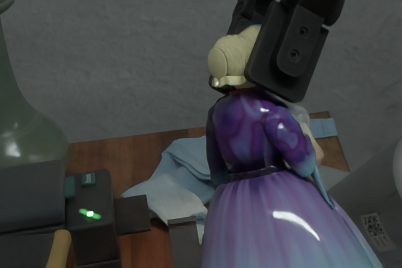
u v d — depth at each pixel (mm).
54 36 1886
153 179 1274
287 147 442
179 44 1886
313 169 444
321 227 434
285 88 446
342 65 1892
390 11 1831
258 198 442
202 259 464
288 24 441
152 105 1953
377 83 1912
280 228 433
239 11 491
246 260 436
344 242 435
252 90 455
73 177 1163
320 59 1885
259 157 451
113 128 1979
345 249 433
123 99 1946
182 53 1895
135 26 1877
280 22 446
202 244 468
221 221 452
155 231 1207
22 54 1907
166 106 1955
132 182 1320
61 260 860
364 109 1944
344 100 1935
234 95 457
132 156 1383
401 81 1906
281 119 444
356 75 1903
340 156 1295
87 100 1949
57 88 1939
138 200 1195
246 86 454
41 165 1189
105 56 1911
